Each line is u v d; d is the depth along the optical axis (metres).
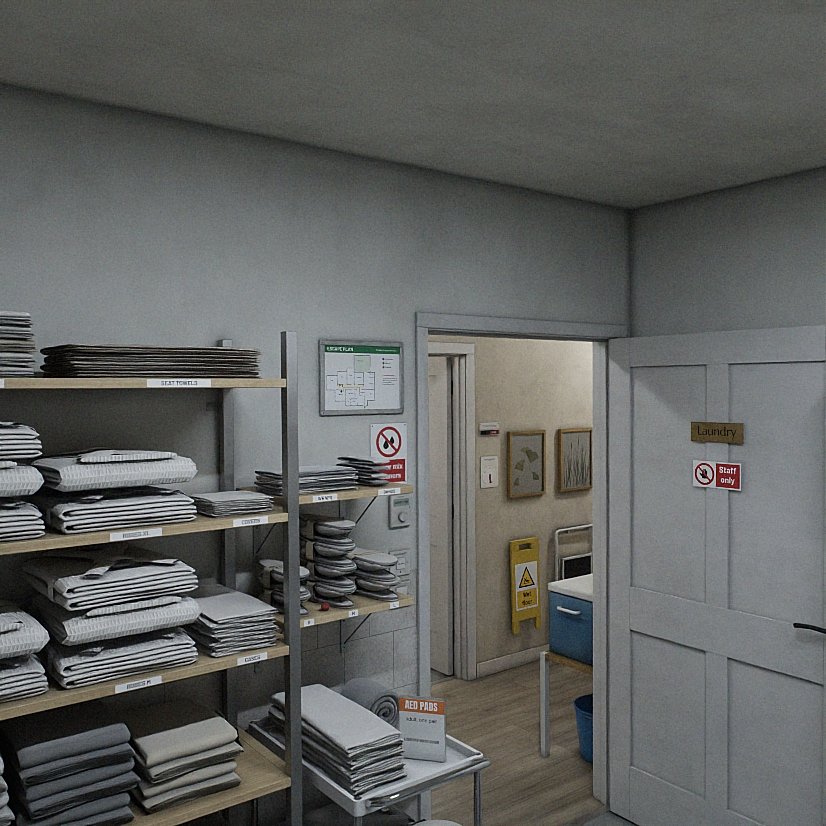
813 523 2.766
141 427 2.243
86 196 2.145
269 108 2.207
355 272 2.659
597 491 3.557
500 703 4.697
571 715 4.518
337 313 2.620
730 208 3.130
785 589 2.851
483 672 5.135
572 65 1.927
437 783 1.986
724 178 2.983
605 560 3.515
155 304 2.261
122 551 2.030
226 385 1.942
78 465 1.773
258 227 2.446
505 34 1.755
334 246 2.609
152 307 2.256
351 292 2.651
